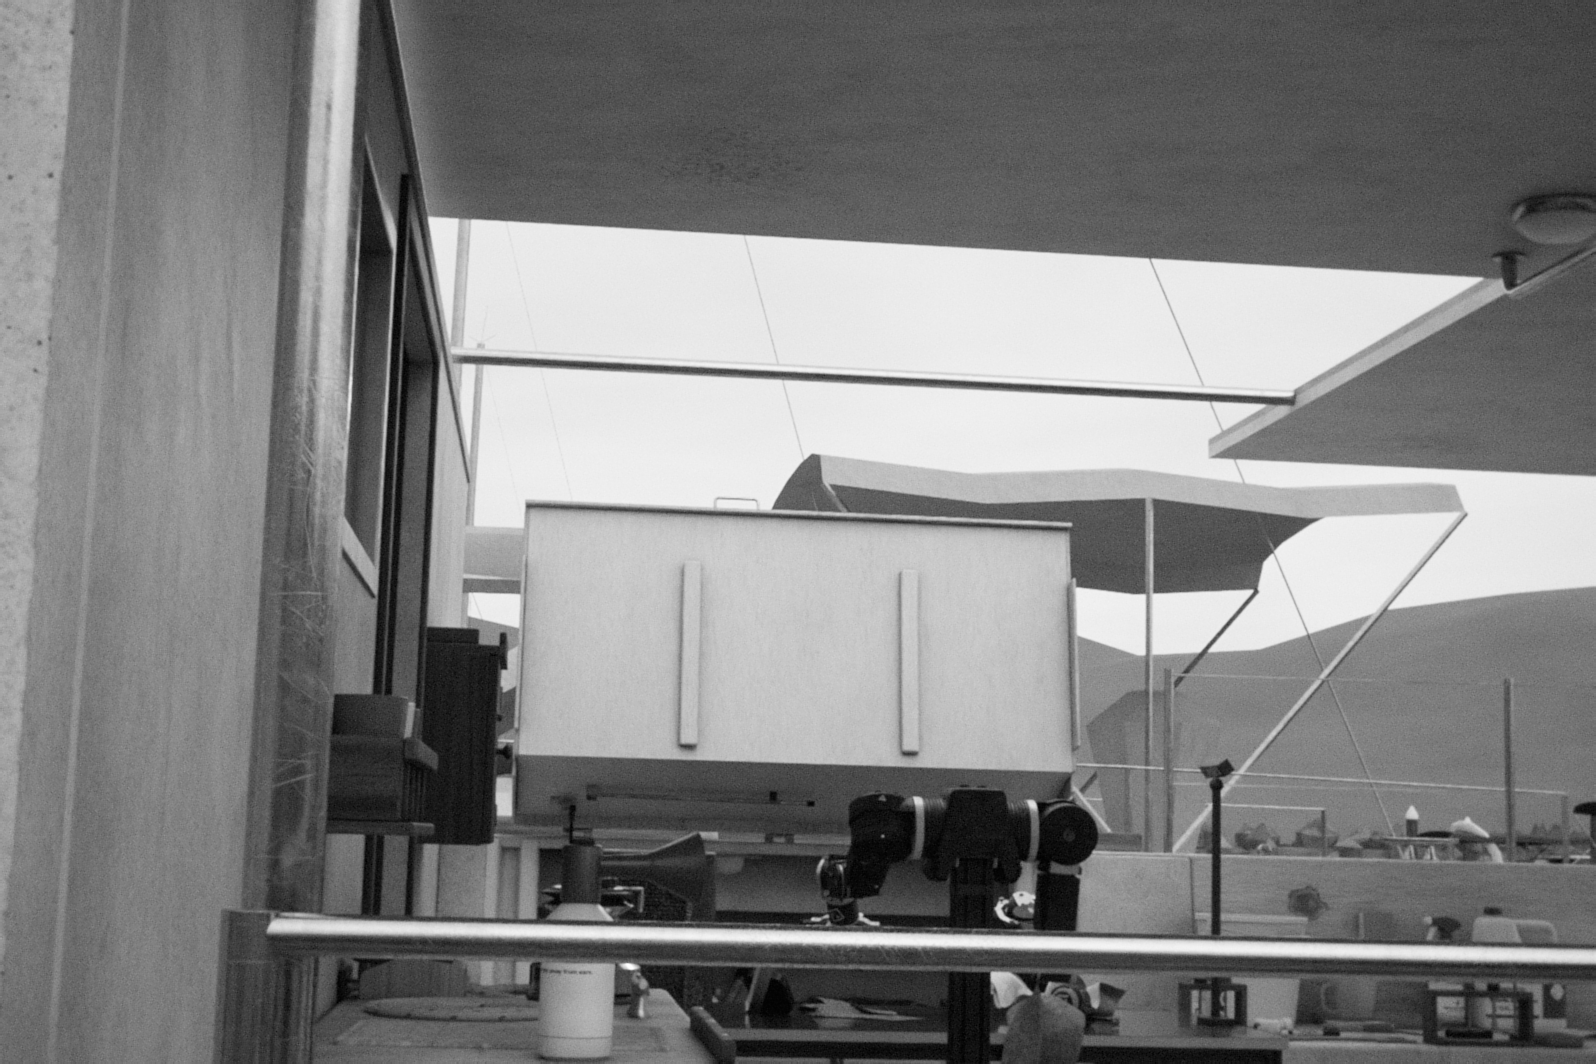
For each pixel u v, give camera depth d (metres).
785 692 5.148
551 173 3.503
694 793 5.268
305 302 1.100
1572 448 5.587
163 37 1.231
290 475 1.088
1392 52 2.874
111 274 1.116
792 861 5.595
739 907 5.565
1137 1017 4.545
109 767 1.167
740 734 5.106
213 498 1.488
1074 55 2.917
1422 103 3.065
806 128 3.247
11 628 0.970
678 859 2.037
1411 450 5.677
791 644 5.184
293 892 1.063
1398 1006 5.486
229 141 1.490
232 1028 0.945
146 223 1.204
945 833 3.727
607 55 2.966
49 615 1.009
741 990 5.883
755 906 5.570
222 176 1.466
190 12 1.315
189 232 1.345
